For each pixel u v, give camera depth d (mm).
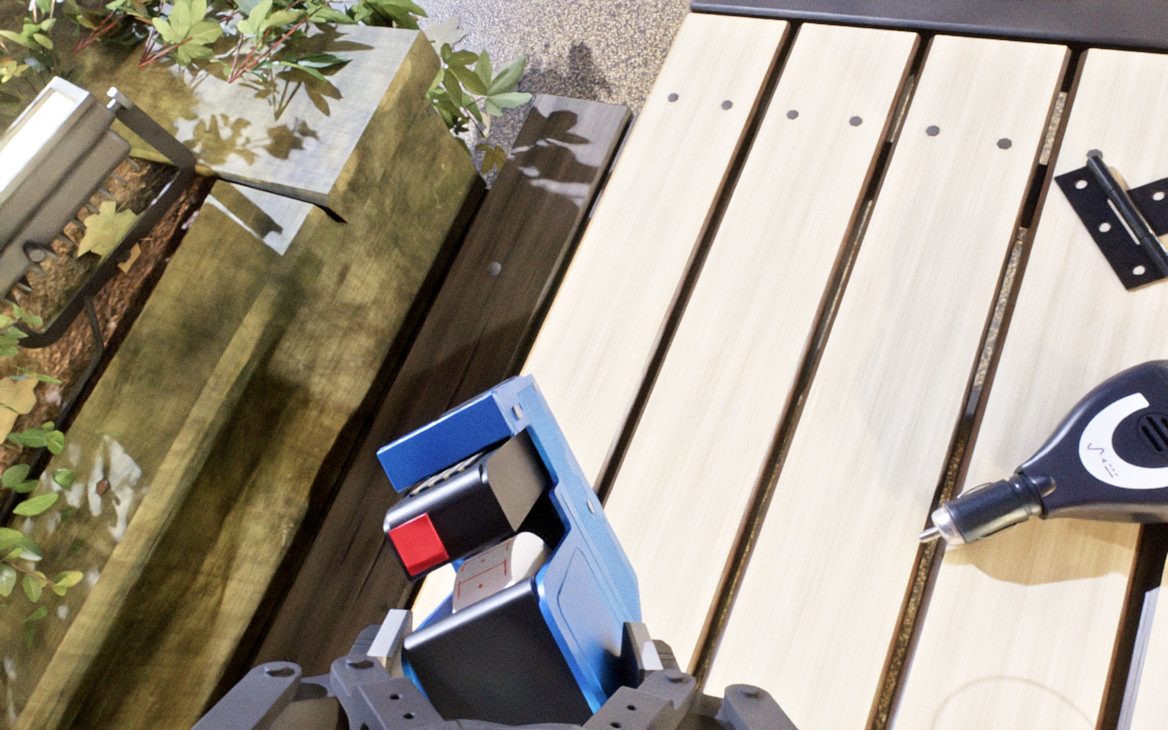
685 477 423
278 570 852
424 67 802
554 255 876
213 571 769
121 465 679
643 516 422
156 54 862
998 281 412
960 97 460
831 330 430
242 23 799
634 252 490
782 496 403
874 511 386
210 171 802
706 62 532
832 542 387
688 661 386
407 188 870
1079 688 333
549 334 486
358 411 902
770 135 491
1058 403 379
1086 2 458
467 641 208
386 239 863
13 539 546
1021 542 361
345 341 848
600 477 440
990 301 409
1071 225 411
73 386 752
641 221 497
